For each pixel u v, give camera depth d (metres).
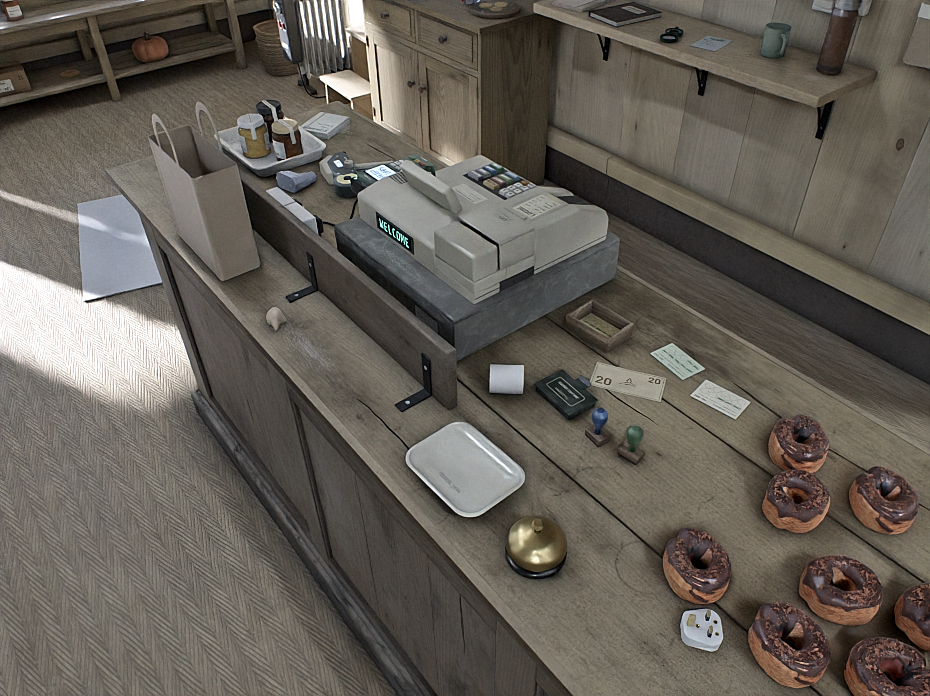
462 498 1.107
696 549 0.996
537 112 3.485
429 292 1.338
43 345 2.843
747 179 2.879
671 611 0.968
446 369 1.196
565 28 3.308
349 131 2.119
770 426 1.217
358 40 4.285
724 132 2.874
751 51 2.482
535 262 1.357
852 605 0.923
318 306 1.486
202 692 1.813
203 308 1.932
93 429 2.499
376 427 1.229
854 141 2.484
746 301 2.984
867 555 1.028
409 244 1.405
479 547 1.048
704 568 1.007
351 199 1.817
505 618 0.967
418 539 1.244
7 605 2.001
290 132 1.907
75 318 2.970
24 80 4.398
